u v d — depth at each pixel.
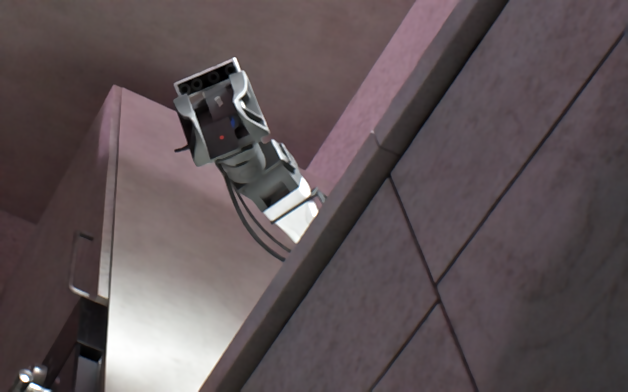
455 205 0.735
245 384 0.937
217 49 2.535
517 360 0.599
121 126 2.088
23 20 2.510
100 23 2.511
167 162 2.048
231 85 1.357
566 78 0.675
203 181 2.050
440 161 0.782
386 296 0.770
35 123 2.620
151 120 2.175
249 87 1.339
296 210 1.434
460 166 0.752
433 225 0.751
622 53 0.632
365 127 2.436
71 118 2.614
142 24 2.511
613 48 0.646
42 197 2.706
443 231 0.735
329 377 0.798
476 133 0.751
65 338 1.529
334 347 0.811
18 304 2.169
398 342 0.727
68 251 1.923
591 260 0.577
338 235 0.879
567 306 0.579
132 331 1.537
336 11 2.492
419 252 0.756
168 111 2.253
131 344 1.510
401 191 0.819
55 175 2.680
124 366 1.461
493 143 0.724
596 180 0.603
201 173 2.076
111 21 2.508
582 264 0.583
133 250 1.723
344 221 0.873
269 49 2.533
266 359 0.918
